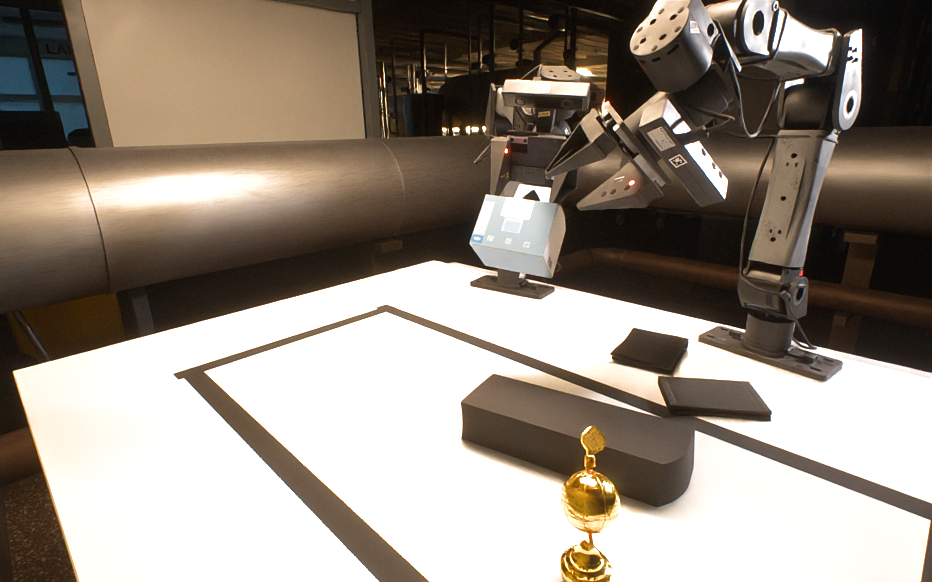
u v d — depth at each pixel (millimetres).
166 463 561
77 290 1277
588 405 565
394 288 1169
